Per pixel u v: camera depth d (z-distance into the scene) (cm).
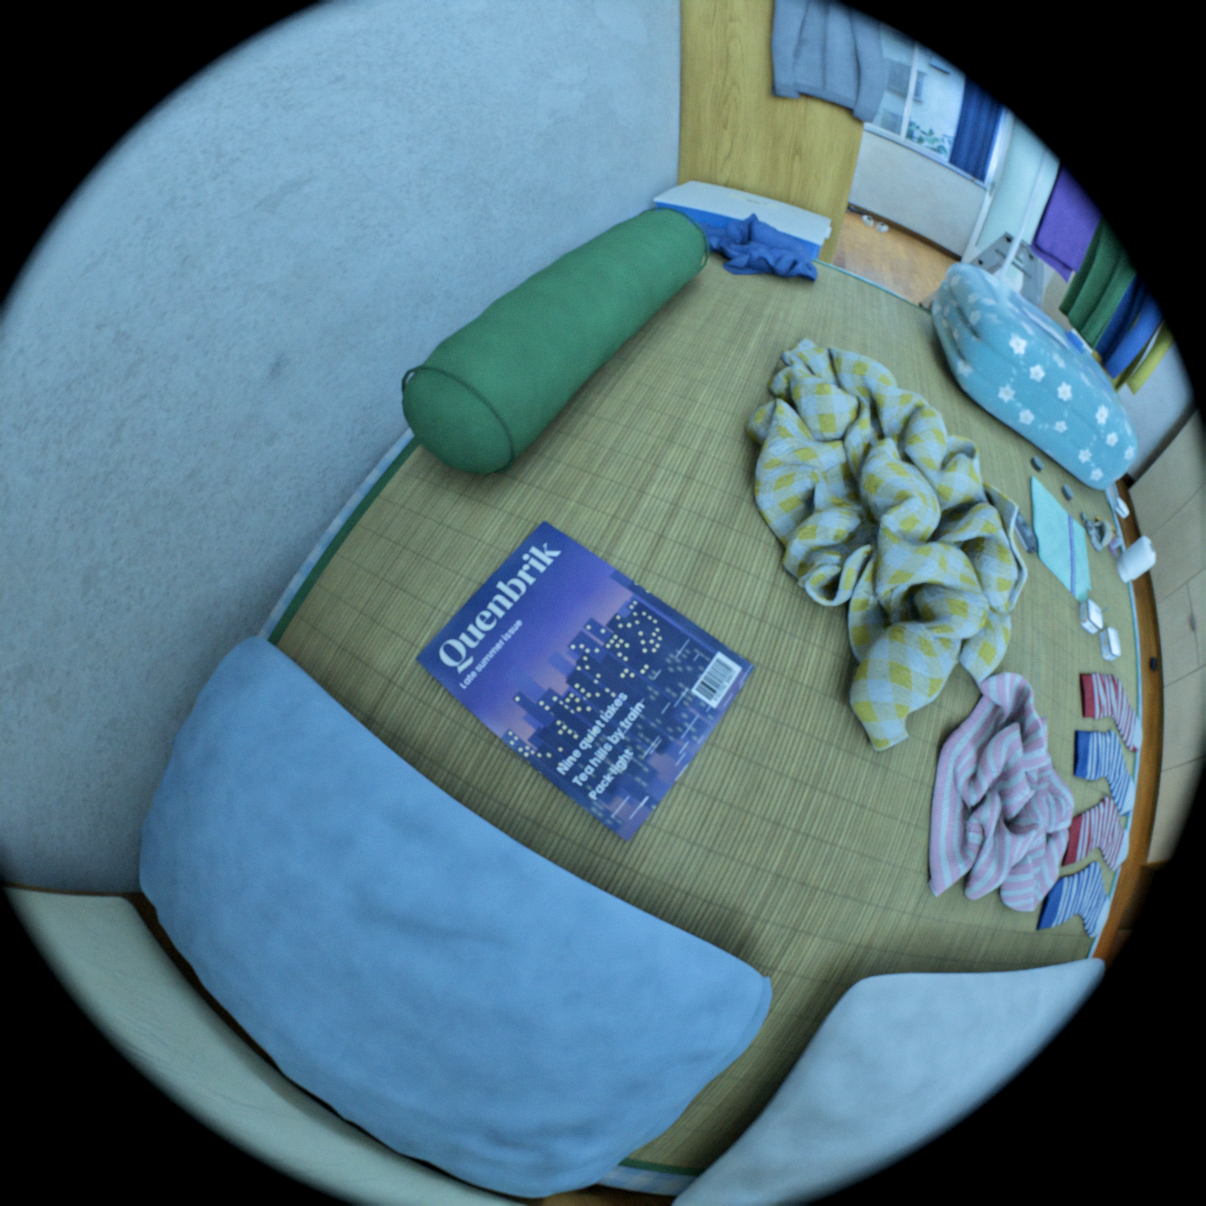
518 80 39.0
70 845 23.2
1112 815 25.2
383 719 42.9
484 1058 19.5
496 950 24.6
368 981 22.3
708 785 38.7
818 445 45.8
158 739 40.8
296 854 26.1
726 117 79.0
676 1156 18.8
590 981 23.4
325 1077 17.2
